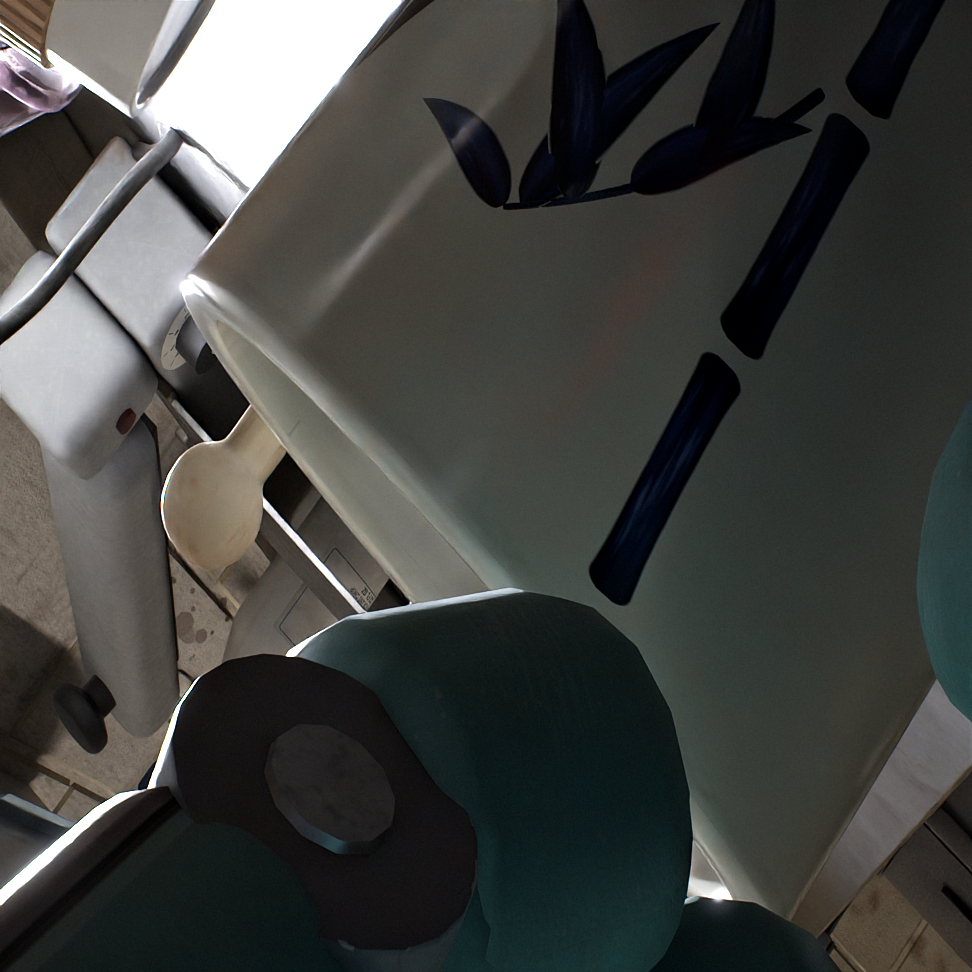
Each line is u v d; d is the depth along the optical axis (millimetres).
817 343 142
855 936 3599
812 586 144
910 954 3581
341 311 145
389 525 205
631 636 139
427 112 150
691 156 142
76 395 931
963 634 101
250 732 88
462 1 156
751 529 141
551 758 95
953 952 3574
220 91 687
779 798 148
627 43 146
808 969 111
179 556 1739
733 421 141
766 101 143
